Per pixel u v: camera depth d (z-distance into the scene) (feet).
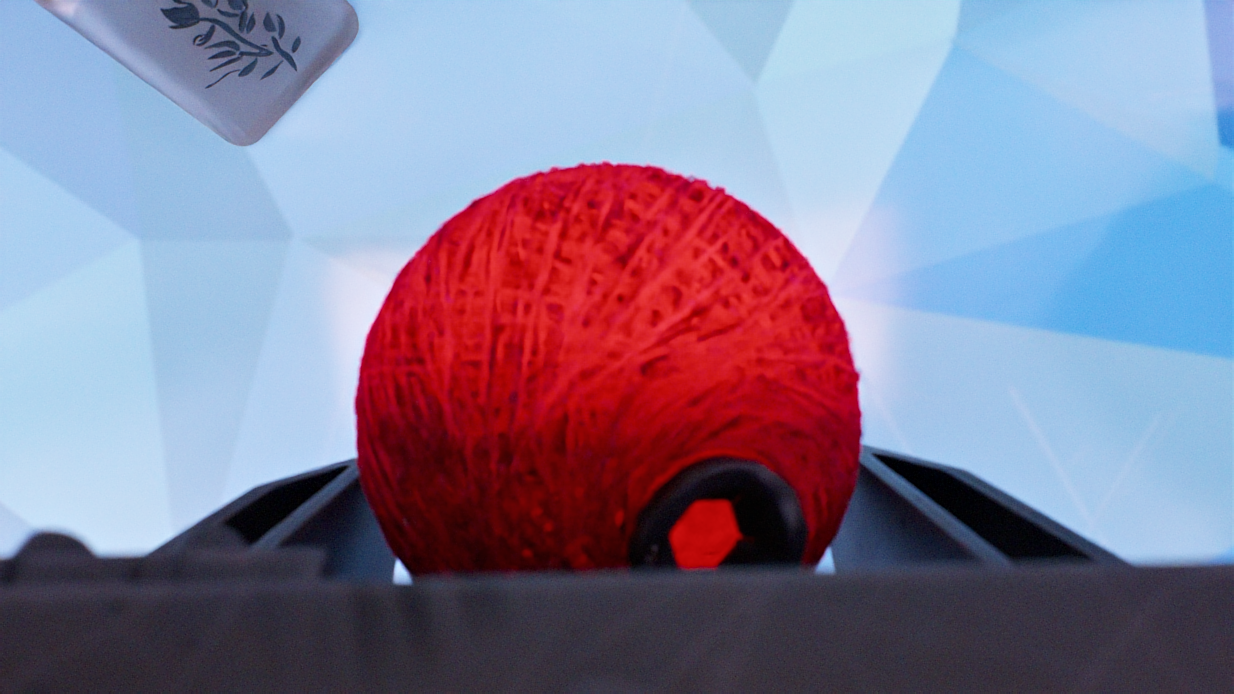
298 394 0.811
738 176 0.784
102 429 0.817
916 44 0.769
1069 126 0.776
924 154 0.780
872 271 0.793
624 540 0.215
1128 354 0.799
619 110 0.778
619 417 0.216
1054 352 0.800
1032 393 0.805
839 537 0.324
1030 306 0.795
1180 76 0.770
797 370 0.232
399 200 0.789
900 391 0.805
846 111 0.777
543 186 0.257
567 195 0.248
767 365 0.225
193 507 0.825
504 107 0.779
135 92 0.780
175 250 0.797
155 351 0.808
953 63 0.771
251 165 0.787
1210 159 0.778
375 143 0.784
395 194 0.789
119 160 0.788
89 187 0.791
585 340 0.213
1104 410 0.806
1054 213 0.785
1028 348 0.800
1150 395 0.804
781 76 0.774
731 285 0.228
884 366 0.803
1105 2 0.764
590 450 0.211
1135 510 0.816
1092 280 0.792
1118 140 0.777
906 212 0.786
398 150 0.784
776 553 0.226
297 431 0.815
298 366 0.808
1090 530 0.819
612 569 0.217
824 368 0.241
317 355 0.807
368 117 0.781
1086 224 0.786
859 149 0.780
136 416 0.815
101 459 0.820
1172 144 0.777
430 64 0.775
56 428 0.817
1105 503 0.816
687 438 0.216
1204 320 0.795
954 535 0.216
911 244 0.790
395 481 0.237
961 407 0.807
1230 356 0.799
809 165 0.782
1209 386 0.802
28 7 0.773
